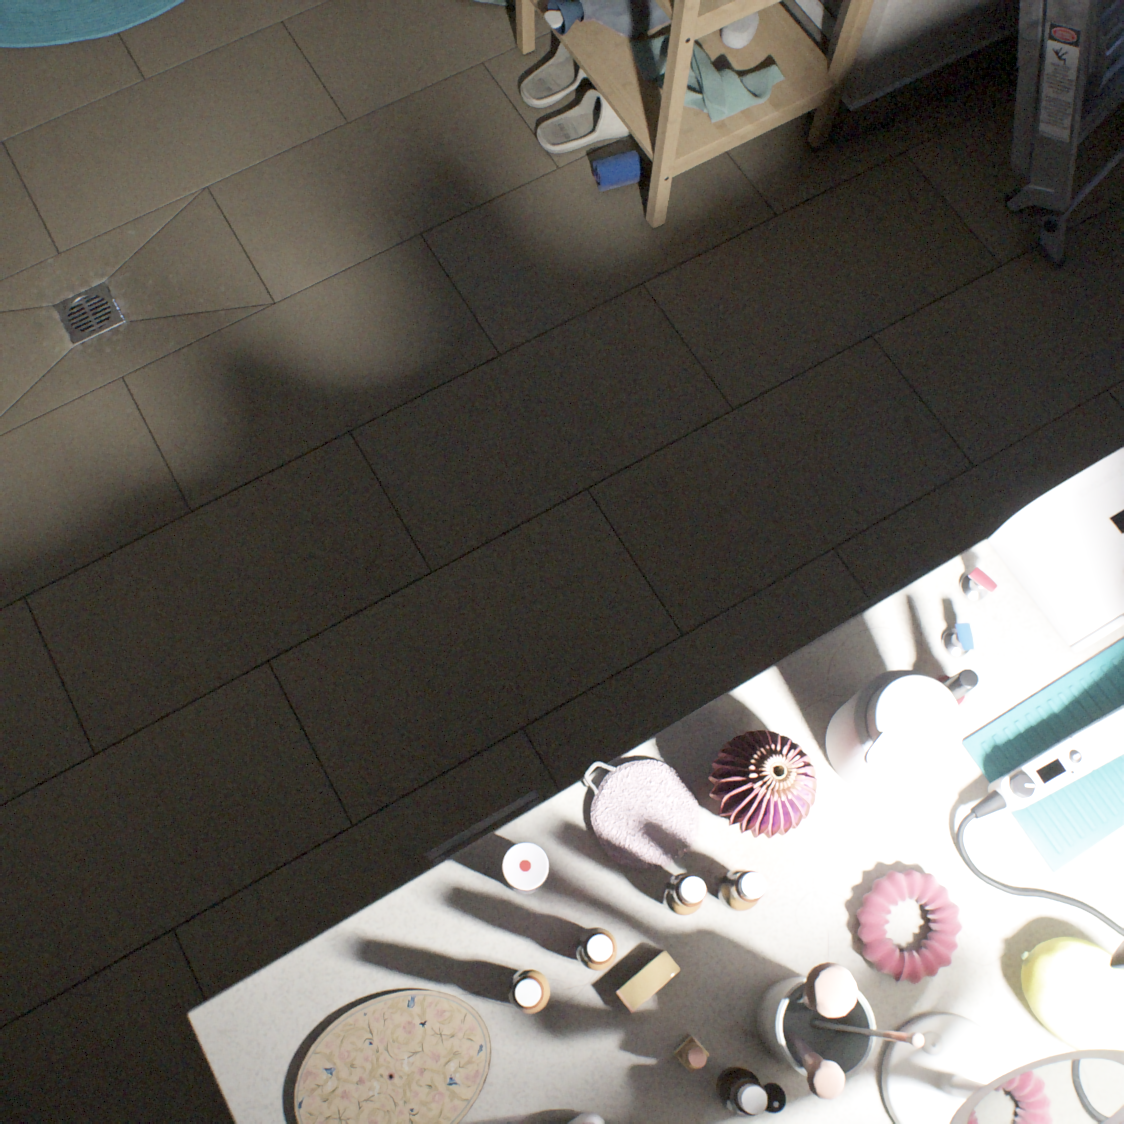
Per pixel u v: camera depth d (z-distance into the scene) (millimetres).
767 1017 799
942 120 2153
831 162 2115
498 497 1871
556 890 884
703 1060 788
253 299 2002
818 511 1867
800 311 2001
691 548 1842
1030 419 1929
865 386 1949
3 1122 1540
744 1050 845
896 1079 824
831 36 2061
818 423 1923
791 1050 839
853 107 2041
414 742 1728
